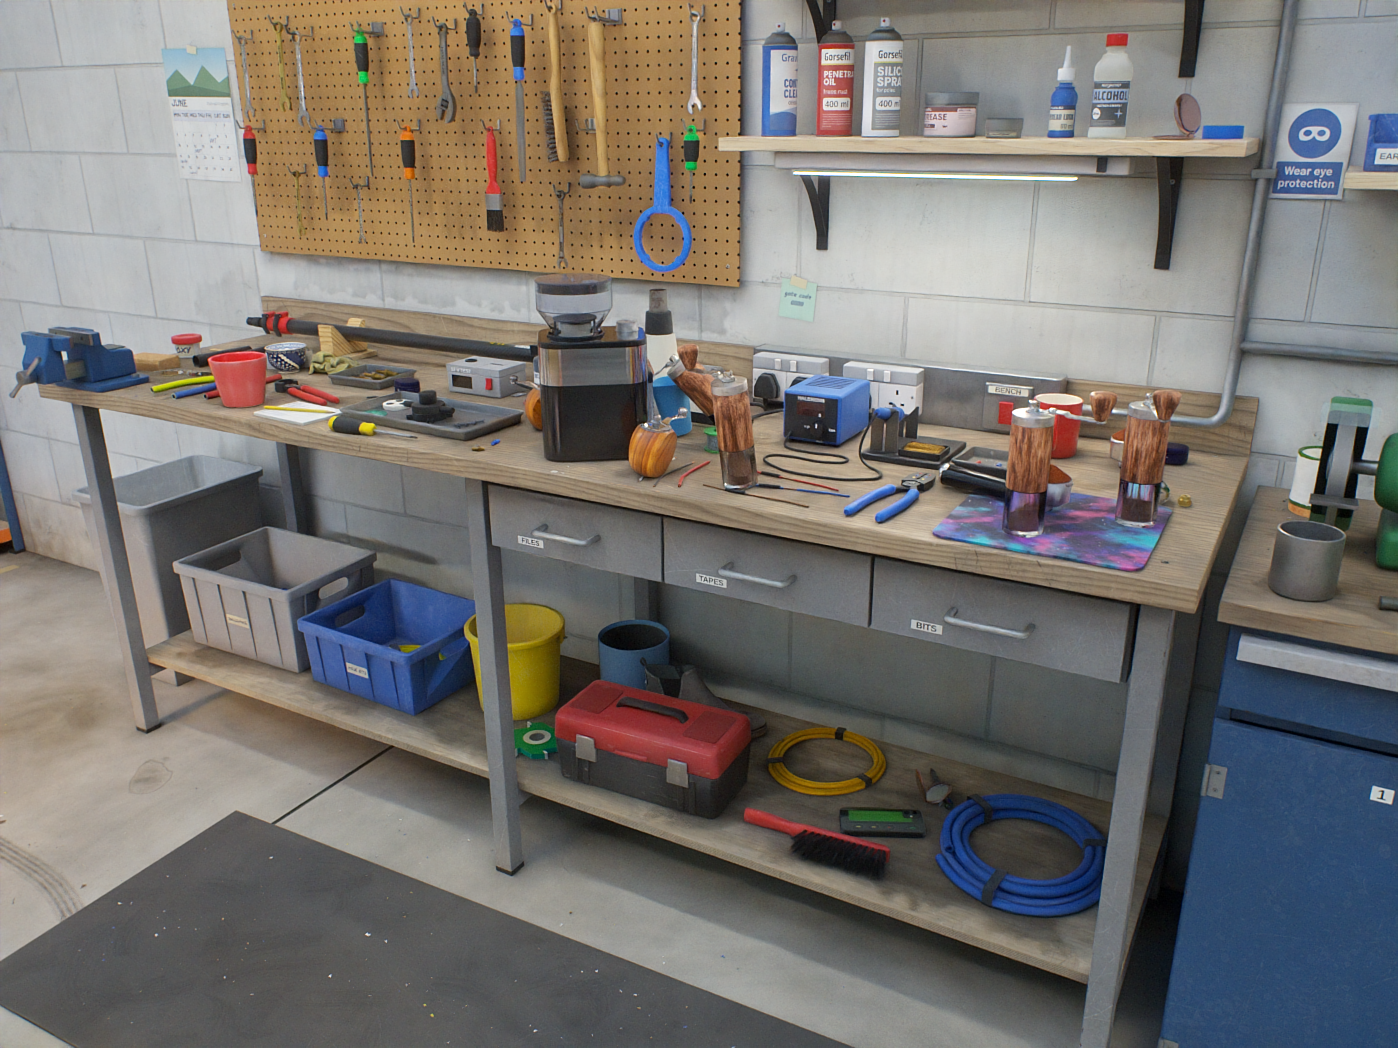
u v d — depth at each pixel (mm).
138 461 3525
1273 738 1516
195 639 2858
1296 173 1767
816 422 1966
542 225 2476
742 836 2086
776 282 2267
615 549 1903
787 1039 1883
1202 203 1849
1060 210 1960
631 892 2247
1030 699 2268
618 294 2462
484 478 1933
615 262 2412
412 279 2741
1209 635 2054
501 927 2145
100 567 3033
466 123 2494
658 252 2353
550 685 2498
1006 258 2030
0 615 3507
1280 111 1743
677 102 2229
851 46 1966
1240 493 1955
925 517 1644
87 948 2100
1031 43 1903
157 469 3169
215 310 3132
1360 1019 1574
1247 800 1559
